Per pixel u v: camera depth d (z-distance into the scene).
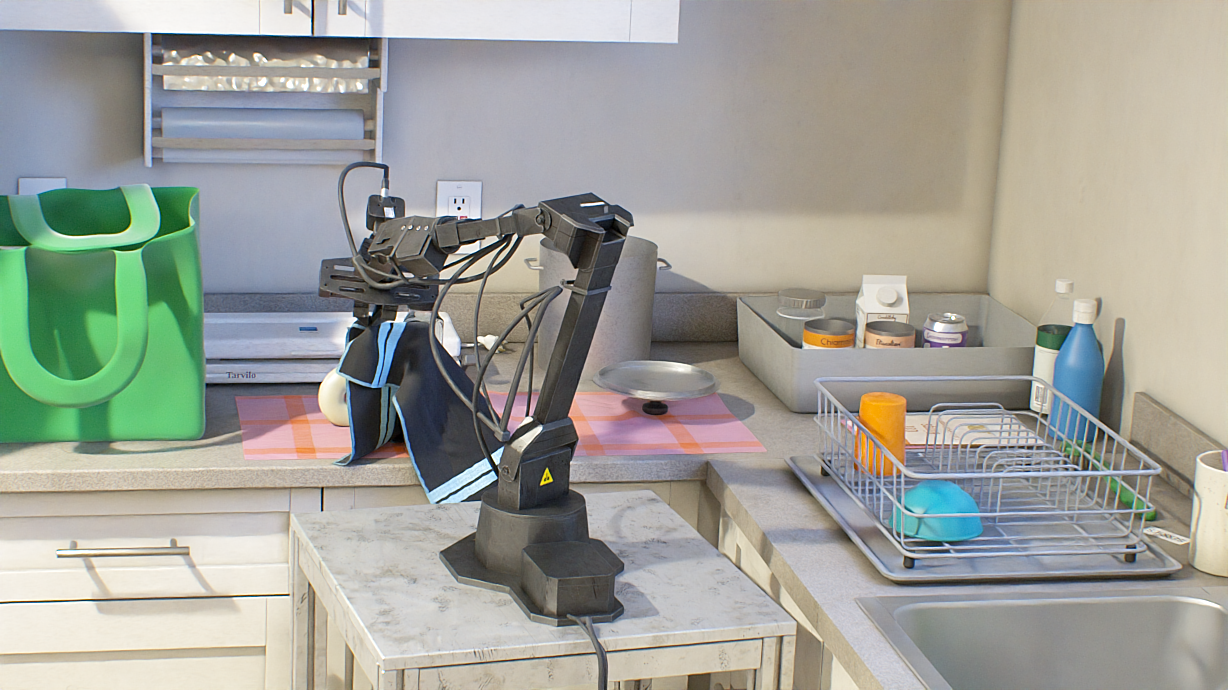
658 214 3.736
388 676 2.513
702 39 3.676
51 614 3.089
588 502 3.036
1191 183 3.130
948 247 3.846
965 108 3.789
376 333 3.055
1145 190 3.272
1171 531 2.977
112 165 3.550
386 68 3.457
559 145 3.675
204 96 3.544
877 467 3.053
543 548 2.700
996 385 3.461
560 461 2.779
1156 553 2.863
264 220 3.616
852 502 3.026
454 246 2.794
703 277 3.777
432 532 2.897
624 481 3.166
